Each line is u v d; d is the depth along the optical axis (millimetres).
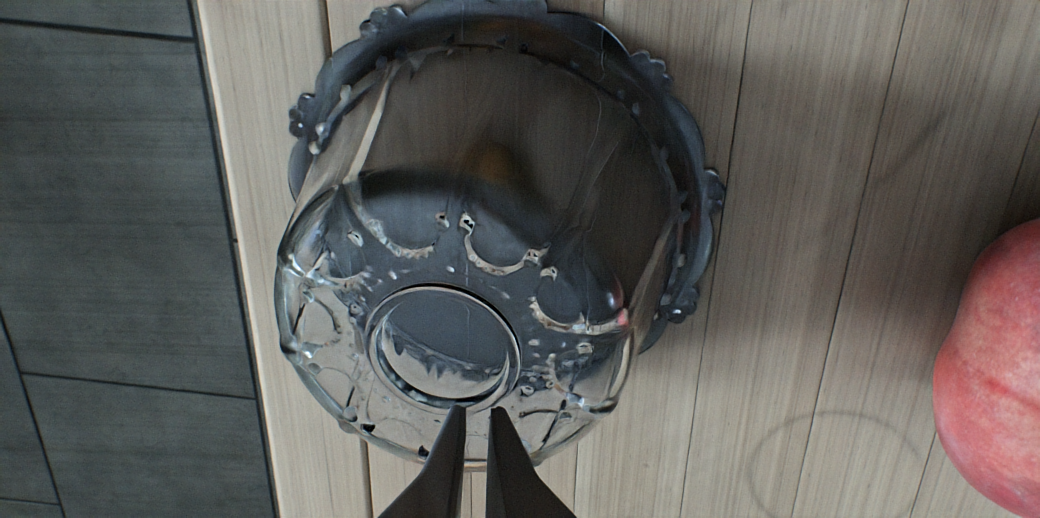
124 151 1430
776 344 357
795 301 346
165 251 1513
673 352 365
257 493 1765
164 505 1813
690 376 370
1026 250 282
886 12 291
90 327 1614
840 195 323
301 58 325
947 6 288
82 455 1773
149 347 1619
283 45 323
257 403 1654
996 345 281
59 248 1538
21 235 1535
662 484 400
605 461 398
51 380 1687
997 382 279
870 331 348
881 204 323
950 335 306
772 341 356
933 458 373
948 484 379
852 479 384
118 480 1794
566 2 302
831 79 303
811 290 343
